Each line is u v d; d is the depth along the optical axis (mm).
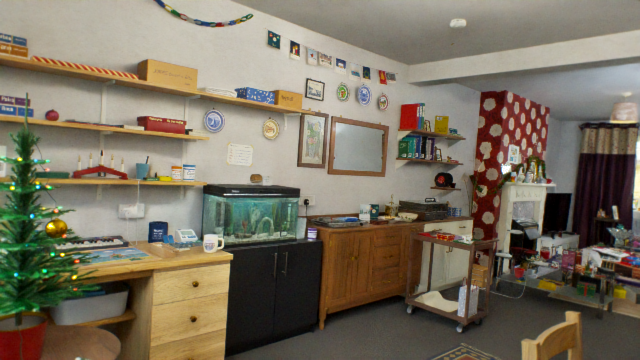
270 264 2786
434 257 4222
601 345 3284
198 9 2723
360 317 3526
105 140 2403
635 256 4746
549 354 1126
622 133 6925
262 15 3061
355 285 3355
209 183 2876
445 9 2764
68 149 2280
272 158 3226
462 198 5325
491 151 5315
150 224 2496
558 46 3264
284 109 3008
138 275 2056
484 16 2838
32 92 2149
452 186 5130
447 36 3310
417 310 3802
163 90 2497
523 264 5545
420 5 2726
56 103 2225
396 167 4296
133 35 2462
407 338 3156
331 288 3156
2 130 2077
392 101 4187
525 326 3586
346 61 3695
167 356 2168
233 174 3001
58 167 2254
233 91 2730
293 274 2933
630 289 4633
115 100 2423
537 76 4402
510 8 2673
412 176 4529
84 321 2097
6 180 1929
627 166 6759
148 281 2136
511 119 5391
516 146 5559
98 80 2295
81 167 2330
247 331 2701
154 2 2529
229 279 2577
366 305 3842
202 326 2294
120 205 2458
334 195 3727
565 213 7144
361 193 3975
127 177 2368
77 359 1299
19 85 2109
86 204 2362
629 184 6742
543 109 6118
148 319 2125
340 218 3444
